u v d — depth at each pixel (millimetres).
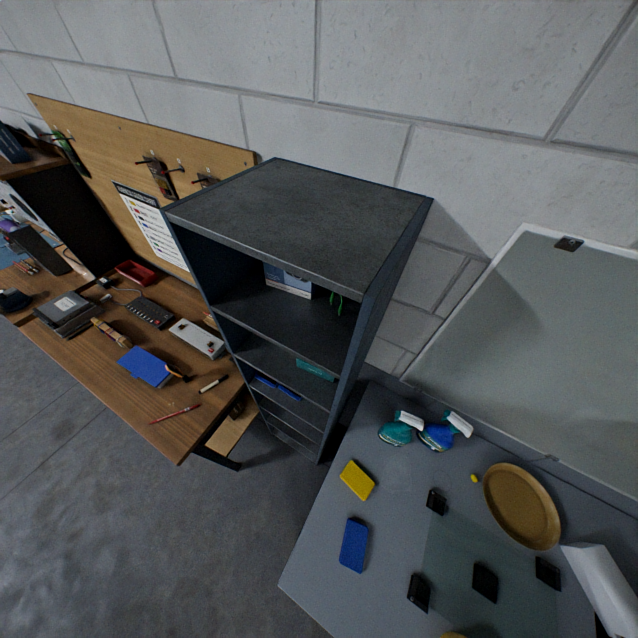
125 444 1660
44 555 1303
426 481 846
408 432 795
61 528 1374
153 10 498
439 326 680
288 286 598
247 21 430
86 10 575
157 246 1252
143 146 776
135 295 1361
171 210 390
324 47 400
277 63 450
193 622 1178
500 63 321
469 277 540
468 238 486
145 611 1194
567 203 378
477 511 798
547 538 753
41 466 1559
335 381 717
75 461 1584
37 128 1096
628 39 266
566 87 307
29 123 1103
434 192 462
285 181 484
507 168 386
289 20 400
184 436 907
